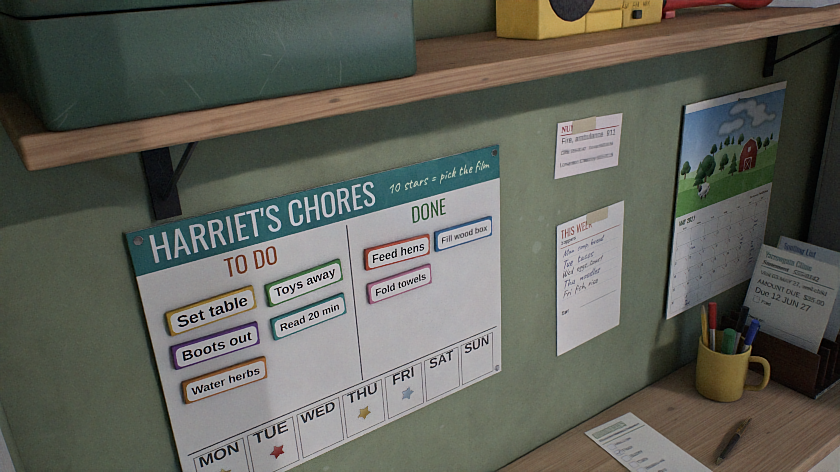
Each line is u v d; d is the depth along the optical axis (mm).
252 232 676
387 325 812
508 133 841
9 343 583
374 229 760
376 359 817
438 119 774
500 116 826
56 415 624
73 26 364
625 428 1092
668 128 1023
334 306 753
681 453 1031
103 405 646
